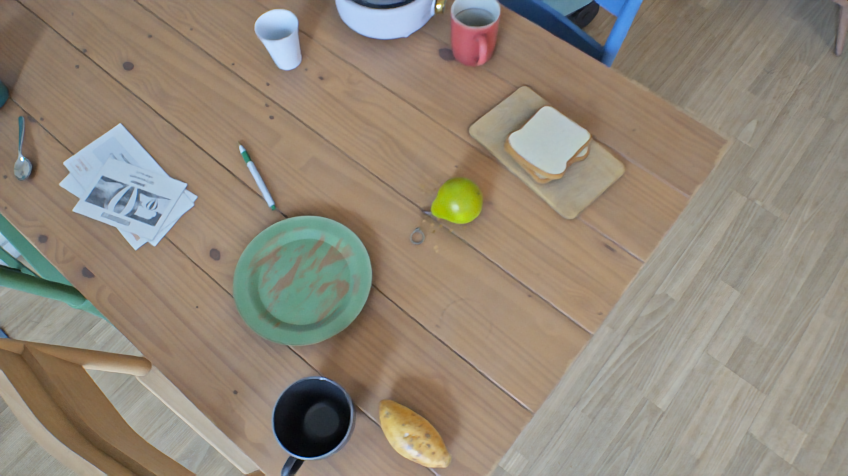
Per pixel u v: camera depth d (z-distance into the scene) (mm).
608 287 810
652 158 895
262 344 780
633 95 944
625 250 835
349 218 855
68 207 865
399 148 903
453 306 800
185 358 772
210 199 869
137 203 863
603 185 867
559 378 760
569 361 769
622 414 1459
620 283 813
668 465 1409
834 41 1950
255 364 769
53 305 1580
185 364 769
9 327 1555
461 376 762
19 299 1587
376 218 855
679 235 1658
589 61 972
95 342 1538
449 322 791
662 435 1438
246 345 779
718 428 1443
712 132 914
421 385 757
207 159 897
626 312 1566
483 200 866
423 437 688
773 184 1725
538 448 1427
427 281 815
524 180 872
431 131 916
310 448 699
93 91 952
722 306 1572
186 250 836
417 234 844
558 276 817
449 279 816
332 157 897
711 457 1416
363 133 915
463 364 768
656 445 1428
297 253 823
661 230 845
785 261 1624
